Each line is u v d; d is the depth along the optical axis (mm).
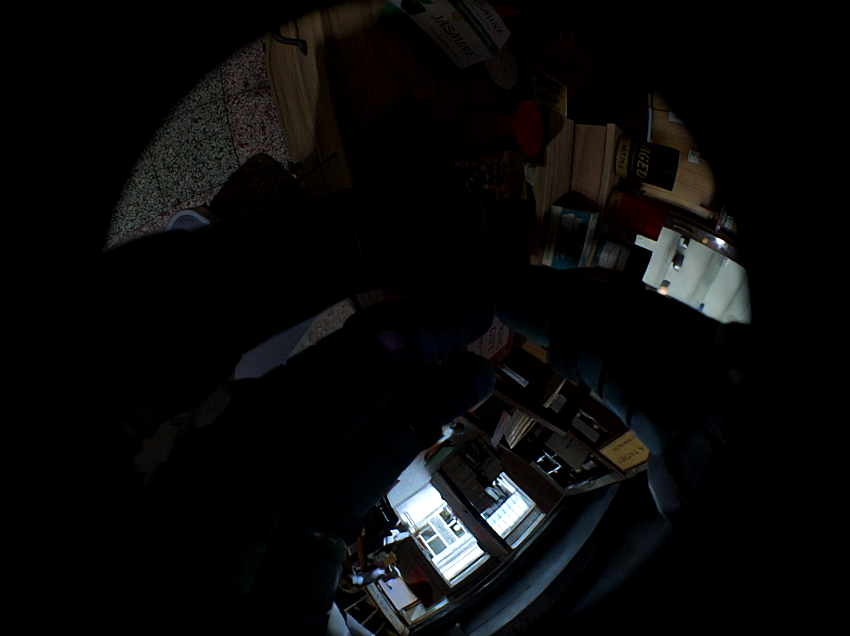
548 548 2404
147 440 110
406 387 69
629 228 260
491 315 80
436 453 1833
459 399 87
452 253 69
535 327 69
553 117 192
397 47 118
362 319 68
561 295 56
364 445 65
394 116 161
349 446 64
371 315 68
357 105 140
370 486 58
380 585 2553
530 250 342
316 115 199
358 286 53
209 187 451
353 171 175
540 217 290
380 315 67
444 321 70
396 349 62
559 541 2334
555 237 307
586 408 1948
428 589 2403
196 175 401
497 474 4115
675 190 672
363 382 52
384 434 69
